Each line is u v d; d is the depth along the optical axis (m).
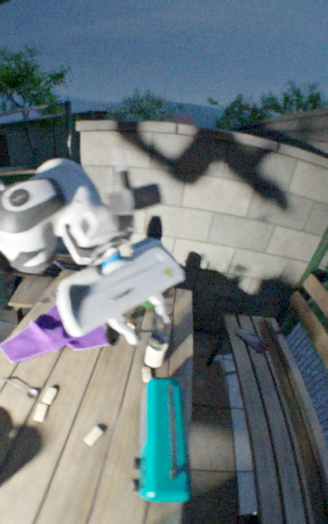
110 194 0.195
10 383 0.567
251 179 0.950
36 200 0.254
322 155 0.970
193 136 0.891
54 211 0.270
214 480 0.872
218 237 1.206
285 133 1.372
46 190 0.261
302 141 1.159
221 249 1.248
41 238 0.292
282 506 0.474
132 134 0.943
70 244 0.299
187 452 0.320
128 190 0.172
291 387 0.866
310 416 0.721
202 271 1.377
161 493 0.273
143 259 0.314
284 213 1.007
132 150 0.997
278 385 0.868
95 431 0.480
